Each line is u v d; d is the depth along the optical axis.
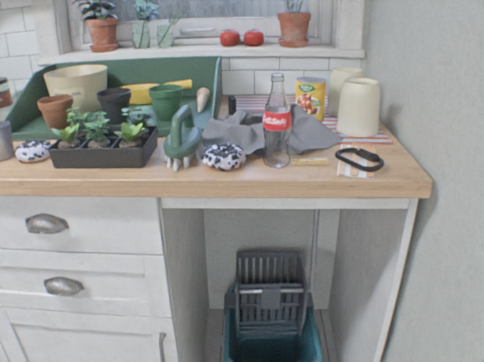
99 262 0.864
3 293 0.925
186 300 1.119
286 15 1.171
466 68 0.619
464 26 0.615
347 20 1.170
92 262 0.865
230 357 1.223
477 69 0.584
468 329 0.604
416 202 0.791
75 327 0.959
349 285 1.302
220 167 0.755
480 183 0.586
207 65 1.229
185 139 0.789
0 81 1.185
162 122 1.030
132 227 0.819
